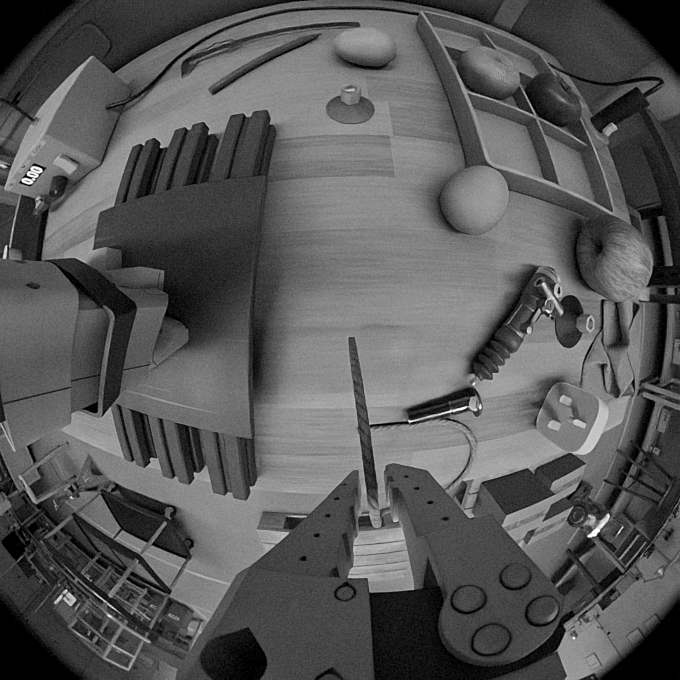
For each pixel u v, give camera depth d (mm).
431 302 159
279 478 178
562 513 720
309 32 121
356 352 123
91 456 1123
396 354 164
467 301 158
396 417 169
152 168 133
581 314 142
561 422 138
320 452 174
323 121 142
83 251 156
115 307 57
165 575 1324
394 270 157
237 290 124
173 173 125
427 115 139
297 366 166
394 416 169
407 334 162
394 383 166
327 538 53
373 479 82
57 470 1220
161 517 974
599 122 91
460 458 173
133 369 83
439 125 140
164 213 118
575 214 144
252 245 121
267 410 170
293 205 152
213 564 1210
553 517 721
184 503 1116
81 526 657
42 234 148
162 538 1011
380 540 945
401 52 126
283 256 157
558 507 765
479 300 158
